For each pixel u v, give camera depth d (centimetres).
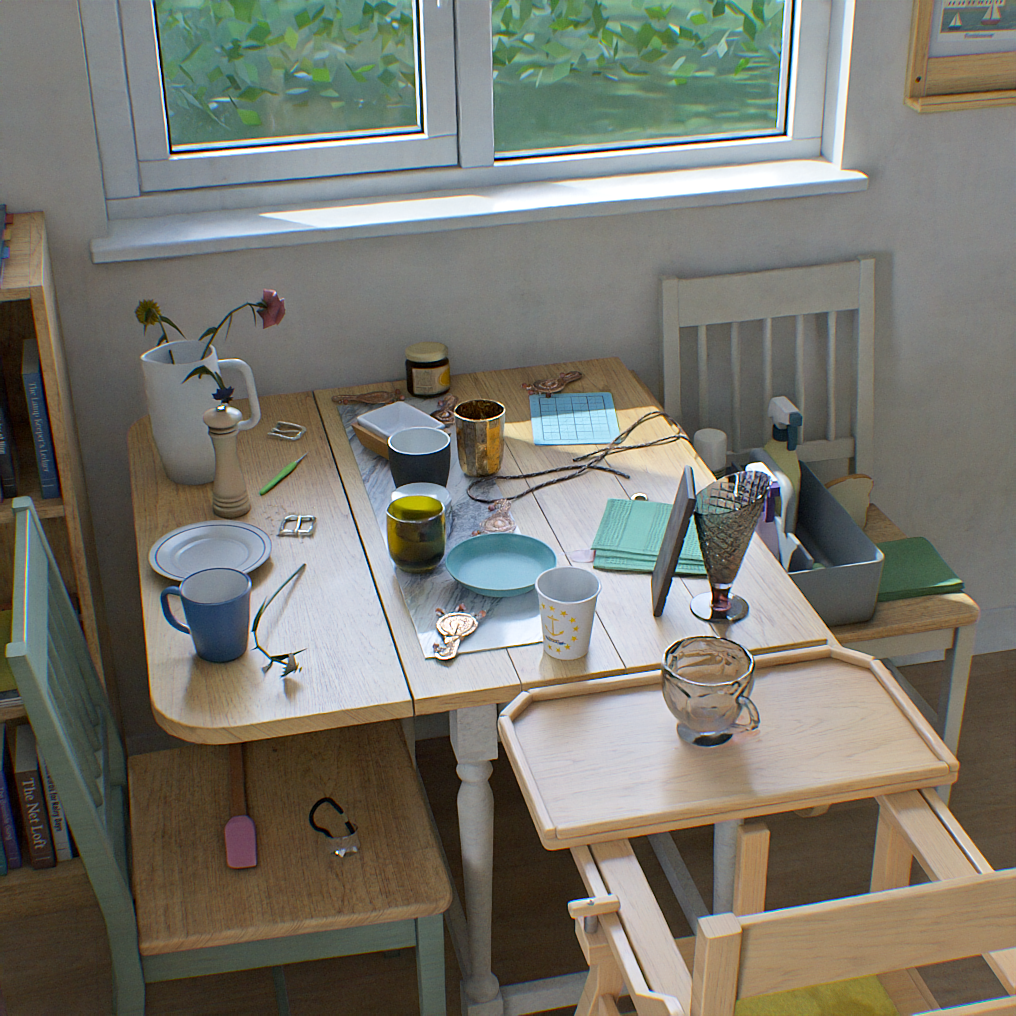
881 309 295.1
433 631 210.0
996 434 313.4
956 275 295.3
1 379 241.3
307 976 262.0
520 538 225.8
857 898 144.3
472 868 219.6
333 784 231.4
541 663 203.8
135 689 297.3
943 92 276.1
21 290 224.8
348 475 247.8
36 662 189.2
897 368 301.6
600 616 212.8
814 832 289.7
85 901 275.6
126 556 284.5
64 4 240.7
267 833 222.6
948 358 303.1
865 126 277.9
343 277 269.7
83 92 247.1
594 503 238.9
